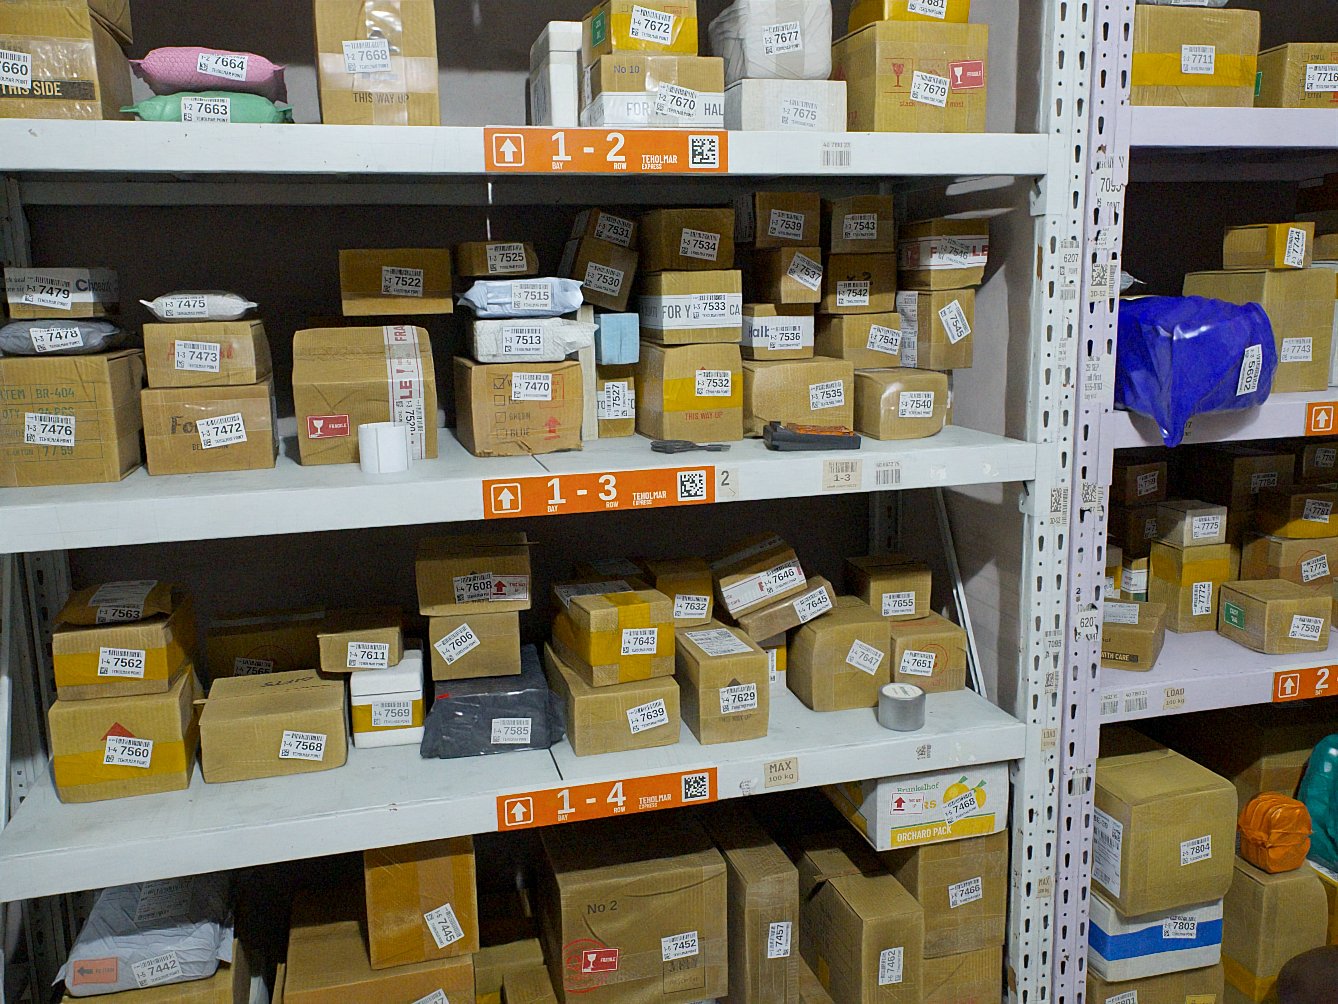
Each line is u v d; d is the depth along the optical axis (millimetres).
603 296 1843
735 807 2075
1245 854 2033
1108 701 1863
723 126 1630
